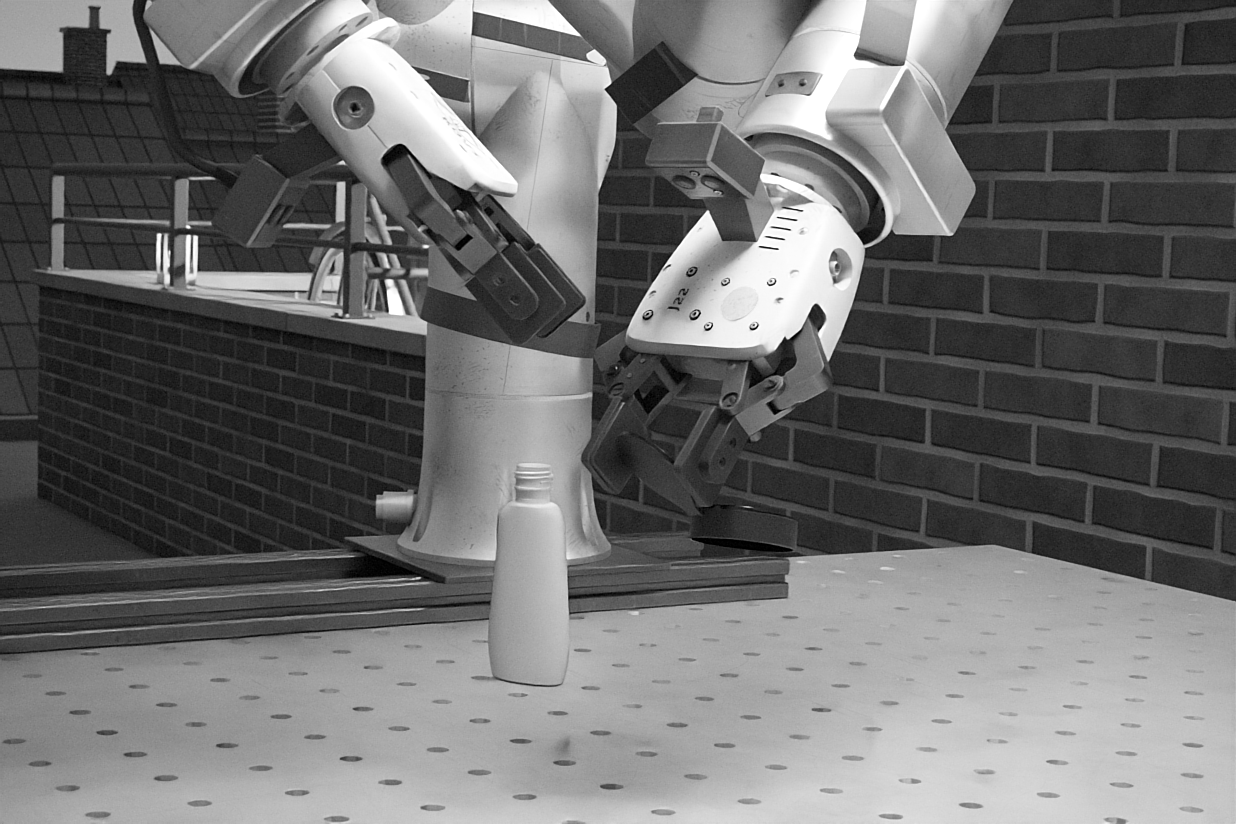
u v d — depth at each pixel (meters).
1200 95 2.563
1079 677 1.436
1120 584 1.807
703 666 1.430
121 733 1.204
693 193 1.116
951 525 2.985
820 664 1.449
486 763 1.166
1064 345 2.778
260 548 5.646
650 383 3.683
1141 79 2.648
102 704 1.269
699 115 1.111
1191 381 2.585
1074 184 2.756
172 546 6.273
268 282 7.621
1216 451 2.552
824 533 3.248
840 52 1.151
